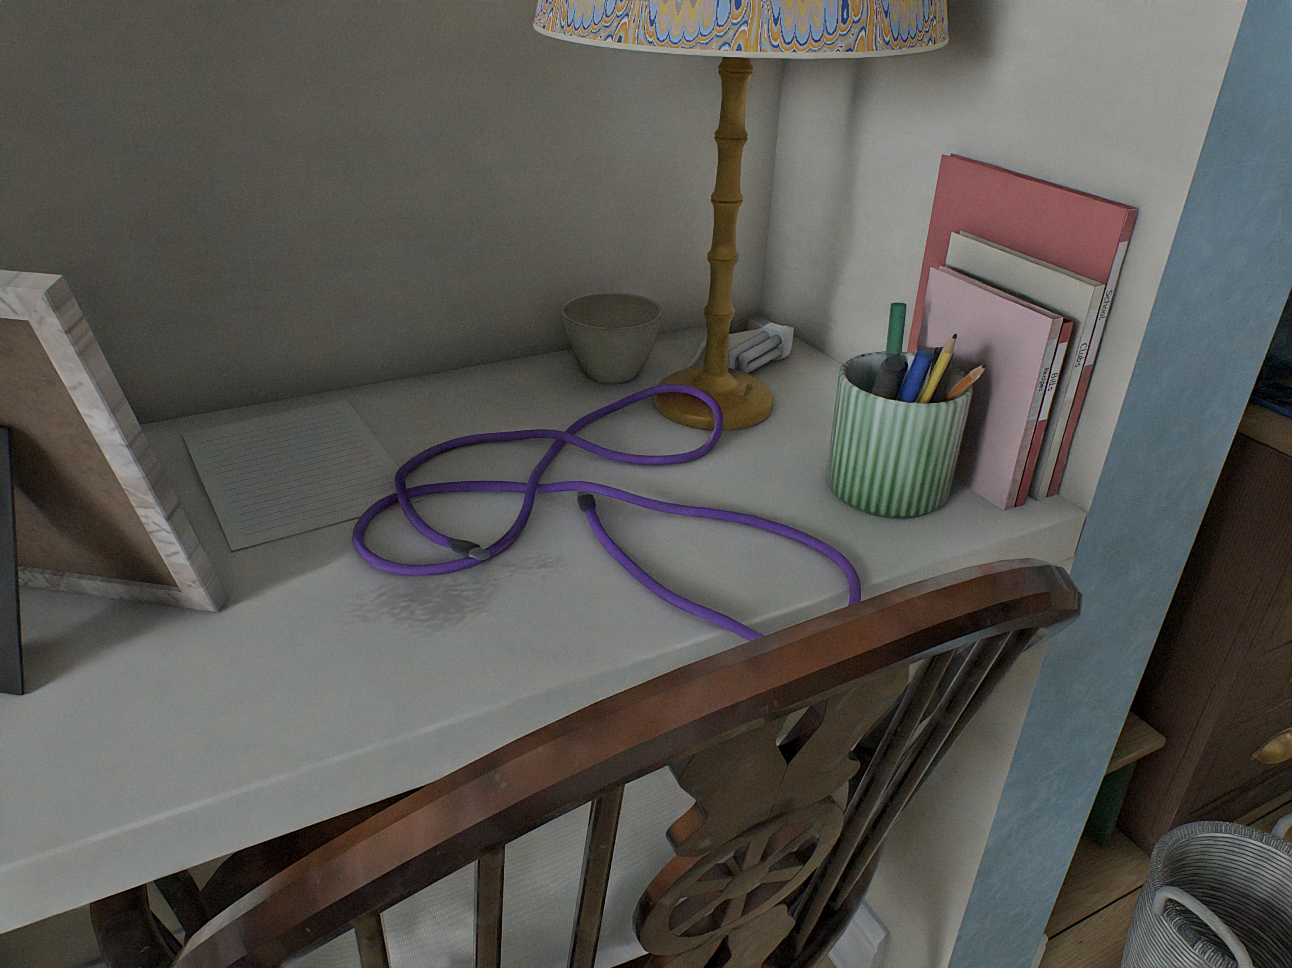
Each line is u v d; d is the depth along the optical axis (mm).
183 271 839
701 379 922
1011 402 756
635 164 989
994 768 964
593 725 303
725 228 846
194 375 884
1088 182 724
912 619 349
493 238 956
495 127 905
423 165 891
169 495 586
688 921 431
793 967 568
